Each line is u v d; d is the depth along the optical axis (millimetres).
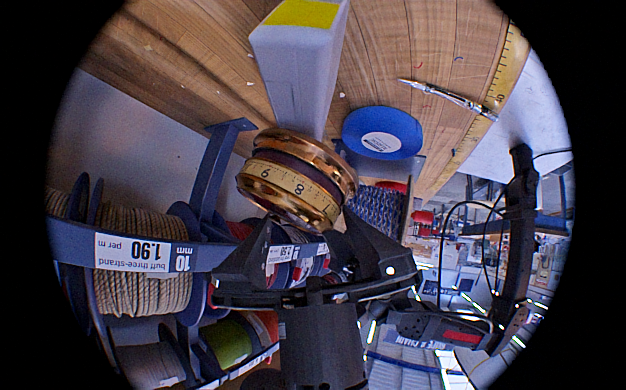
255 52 67
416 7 66
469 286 9401
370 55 137
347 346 72
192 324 235
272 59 71
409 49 112
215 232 305
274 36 58
